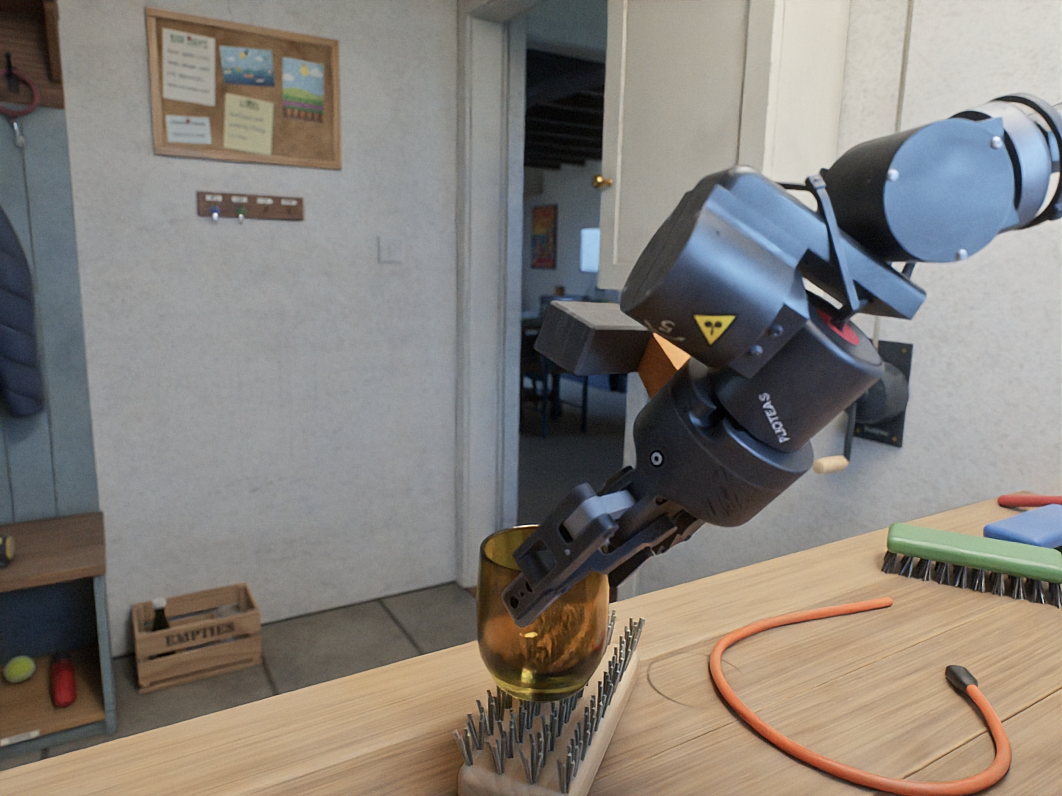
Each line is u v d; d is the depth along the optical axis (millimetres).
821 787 429
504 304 2661
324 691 511
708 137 1264
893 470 1192
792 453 331
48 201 1906
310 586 2459
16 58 1820
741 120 1198
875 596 679
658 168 1380
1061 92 951
